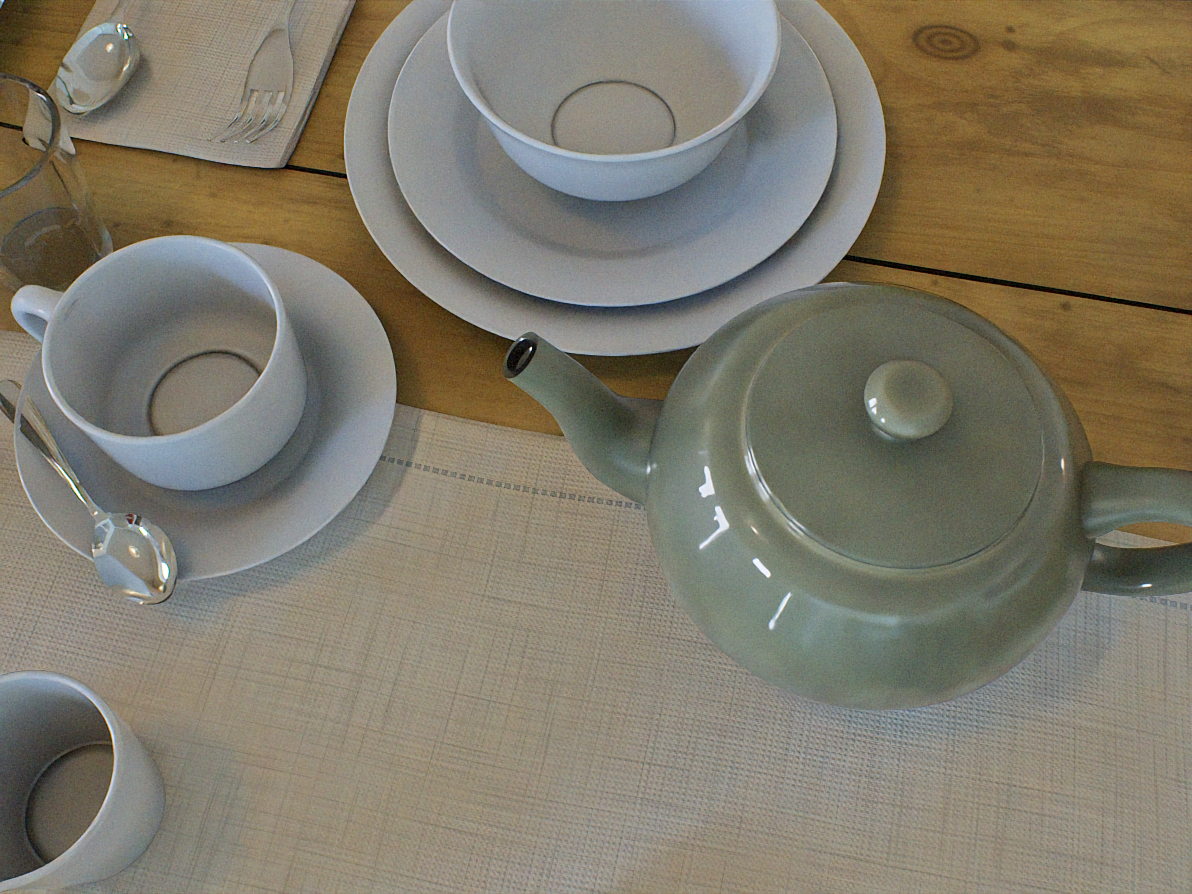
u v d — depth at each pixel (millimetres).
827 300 426
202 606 476
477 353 527
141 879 431
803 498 384
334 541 488
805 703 457
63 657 467
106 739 443
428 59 567
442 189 536
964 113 585
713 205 545
